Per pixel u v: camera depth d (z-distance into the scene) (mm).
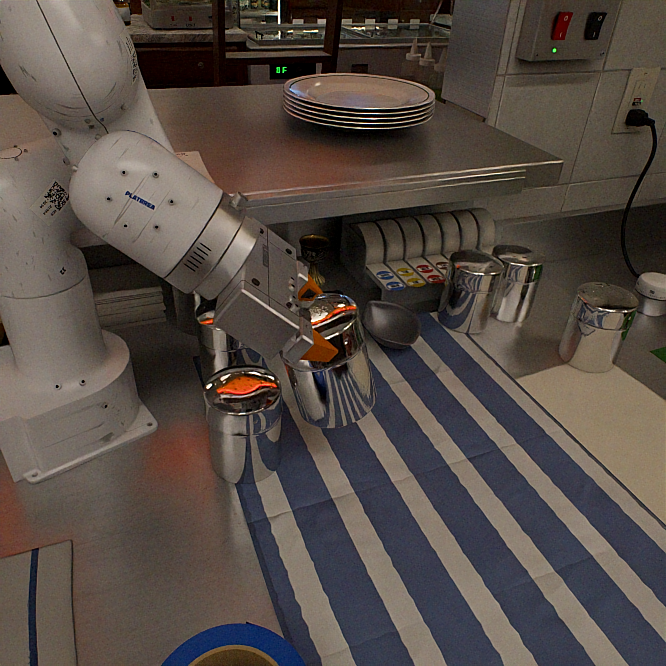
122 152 361
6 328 507
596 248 1197
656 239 1255
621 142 1107
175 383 663
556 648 432
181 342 729
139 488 538
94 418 546
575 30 888
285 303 397
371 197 711
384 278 819
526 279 760
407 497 542
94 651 416
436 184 737
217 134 843
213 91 1062
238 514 519
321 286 860
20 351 514
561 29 872
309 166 746
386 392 665
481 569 483
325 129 889
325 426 479
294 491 541
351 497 538
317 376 448
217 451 529
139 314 747
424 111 866
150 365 688
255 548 489
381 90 965
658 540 514
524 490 555
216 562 479
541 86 970
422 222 876
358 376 462
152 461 566
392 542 500
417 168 758
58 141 423
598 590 472
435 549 497
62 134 420
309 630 434
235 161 749
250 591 459
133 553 482
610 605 462
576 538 513
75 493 530
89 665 408
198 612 443
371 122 843
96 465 558
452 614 450
